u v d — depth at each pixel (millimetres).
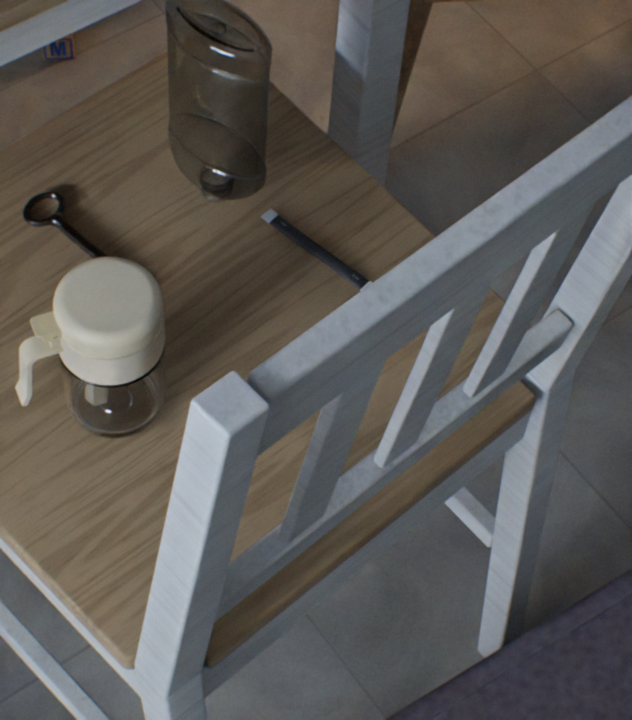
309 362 804
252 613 1160
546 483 1402
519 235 890
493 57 2094
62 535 1184
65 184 1357
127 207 1347
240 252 1330
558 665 1407
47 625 1642
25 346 1157
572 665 1408
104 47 2065
